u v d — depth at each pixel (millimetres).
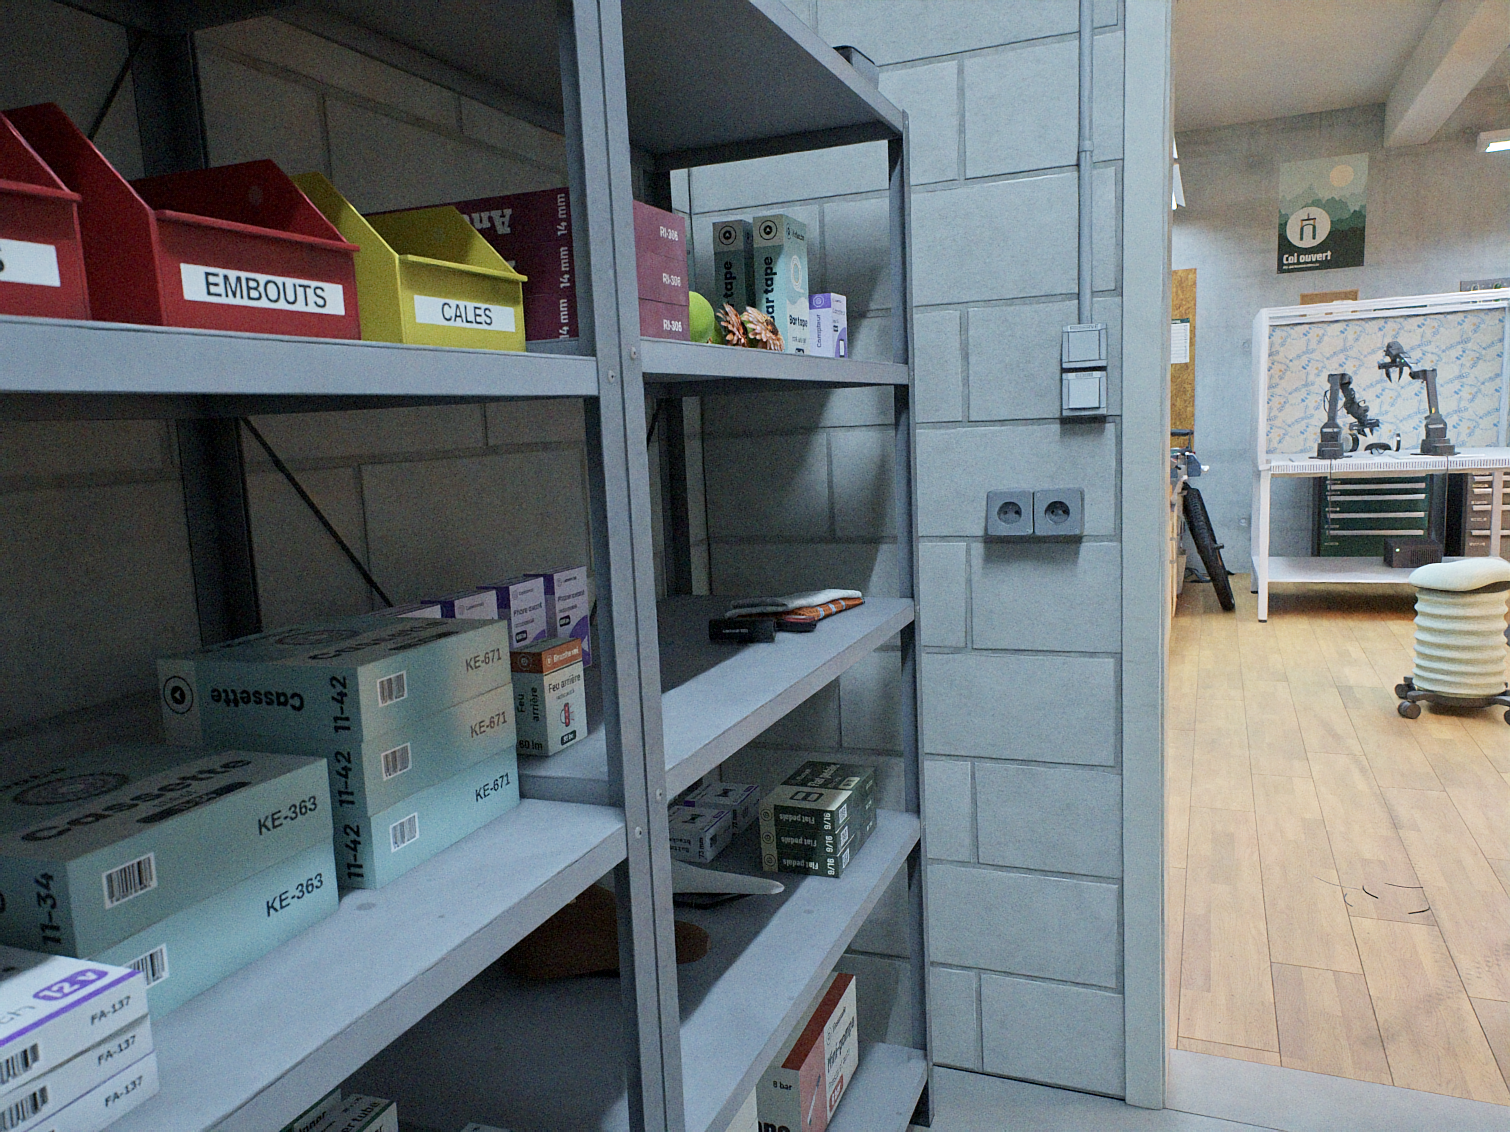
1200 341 7875
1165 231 1807
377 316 775
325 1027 642
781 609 1687
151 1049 585
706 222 2096
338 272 713
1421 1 5444
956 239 1931
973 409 1960
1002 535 1922
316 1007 665
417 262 773
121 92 1017
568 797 1013
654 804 990
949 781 2074
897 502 1876
